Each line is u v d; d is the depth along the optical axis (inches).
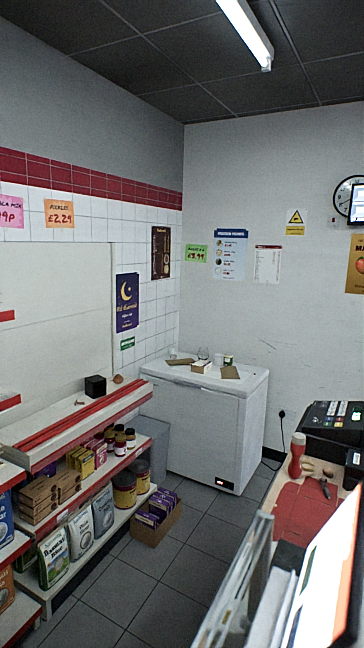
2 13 61.51
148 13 60.33
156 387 112.00
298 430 66.02
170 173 115.23
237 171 113.16
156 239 113.28
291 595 19.33
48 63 71.65
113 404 83.38
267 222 111.57
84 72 79.77
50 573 70.33
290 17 60.27
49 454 67.16
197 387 103.42
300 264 109.13
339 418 65.42
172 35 66.64
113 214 94.32
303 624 15.75
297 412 117.90
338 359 108.81
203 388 104.55
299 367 114.92
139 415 115.04
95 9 59.68
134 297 107.27
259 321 118.52
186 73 81.77
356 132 96.24
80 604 73.99
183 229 125.70
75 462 81.39
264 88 88.55
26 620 65.23
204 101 98.02
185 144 119.76
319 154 101.37
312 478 58.80
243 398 98.74
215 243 120.91
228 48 70.58
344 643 11.93
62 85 75.21
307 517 50.43
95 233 89.48
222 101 97.64
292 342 114.56
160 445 106.18
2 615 65.96
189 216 123.73
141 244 106.80
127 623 70.61
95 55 74.85
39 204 74.23
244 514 99.64
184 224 125.18
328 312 107.77
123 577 80.14
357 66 76.21
